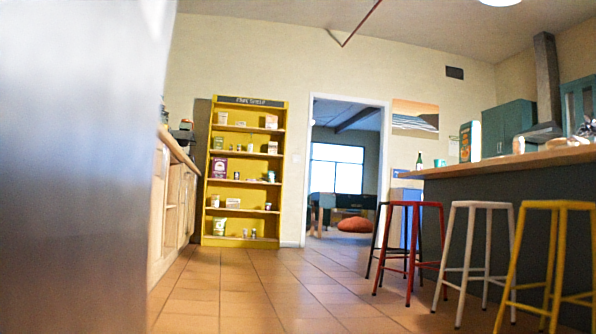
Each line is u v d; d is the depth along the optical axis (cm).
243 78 535.3
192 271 305.5
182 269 309.5
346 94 565.2
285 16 529.1
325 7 495.9
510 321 192.3
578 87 402.4
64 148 35.2
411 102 586.0
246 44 538.4
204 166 518.6
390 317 207.3
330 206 726.3
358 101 568.5
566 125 424.9
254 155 515.9
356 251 534.1
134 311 71.3
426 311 220.7
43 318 30.1
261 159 532.7
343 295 259.5
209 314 192.2
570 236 180.1
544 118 475.0
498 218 245.1
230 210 520.6
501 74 606.9
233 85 531.9
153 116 82.4
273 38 546.9
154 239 201.0
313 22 544.1
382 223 565.3
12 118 24.0
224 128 510.4
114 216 56.5
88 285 44.0
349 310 220.4
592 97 380.5
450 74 603.9
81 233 41.6
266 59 543.3
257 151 532.1
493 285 241.7
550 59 469.2
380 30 553.4
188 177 371.8
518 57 561.3
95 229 47.1
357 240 717.5
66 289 36.4
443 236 251.5
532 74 529.5
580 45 427.7
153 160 87.3
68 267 37.3
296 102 549.2
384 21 522.7
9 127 23.7
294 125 546.9
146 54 67.9
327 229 1009.6
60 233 35.1
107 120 49.3
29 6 23.7
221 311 200.2
